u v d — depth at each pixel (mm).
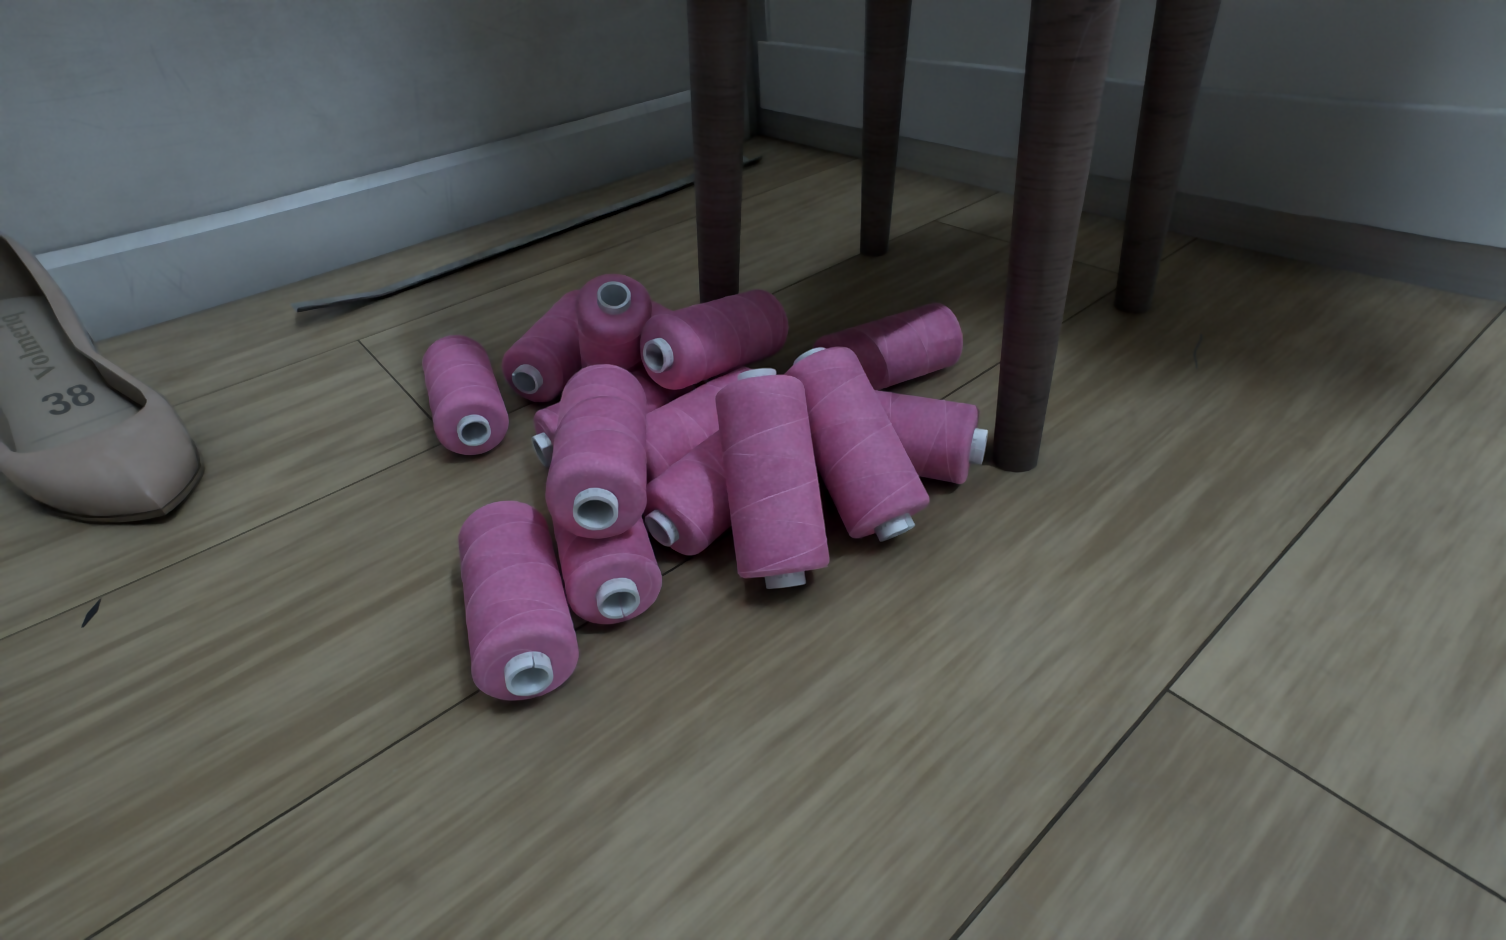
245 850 271
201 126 614
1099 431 423
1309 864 240
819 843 256
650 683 313
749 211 748
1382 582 325
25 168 564
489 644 286
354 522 412
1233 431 414
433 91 710
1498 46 456
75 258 595
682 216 752
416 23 677
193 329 630
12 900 266
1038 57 298
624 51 812
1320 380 445
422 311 623
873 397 360
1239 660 299
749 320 428
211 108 613
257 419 507
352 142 685
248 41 610
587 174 836
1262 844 245
